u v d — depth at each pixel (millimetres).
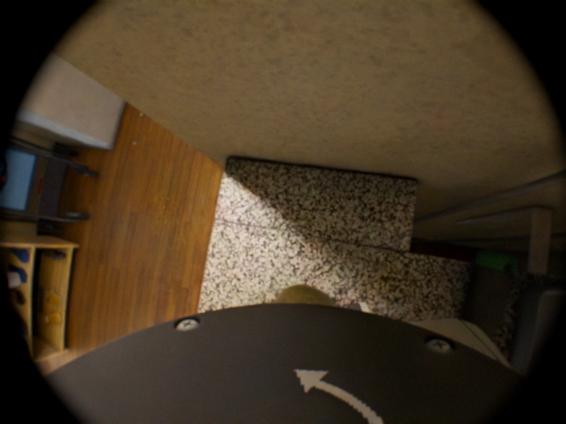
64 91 1014
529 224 334
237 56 108
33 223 1260
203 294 264
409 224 232
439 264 224
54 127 1103
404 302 227
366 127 156
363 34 84
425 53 86
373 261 236
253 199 263
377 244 236
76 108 1100
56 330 1344
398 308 227
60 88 989
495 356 102
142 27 93
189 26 92
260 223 260
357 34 84
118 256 1358
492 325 186
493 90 94
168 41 102
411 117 133
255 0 76
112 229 1382
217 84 134
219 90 141
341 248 242
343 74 109
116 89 153
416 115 130
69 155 1477
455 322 135
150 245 1323
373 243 237
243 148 241
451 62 86
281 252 253
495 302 185
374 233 238
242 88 135
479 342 114
